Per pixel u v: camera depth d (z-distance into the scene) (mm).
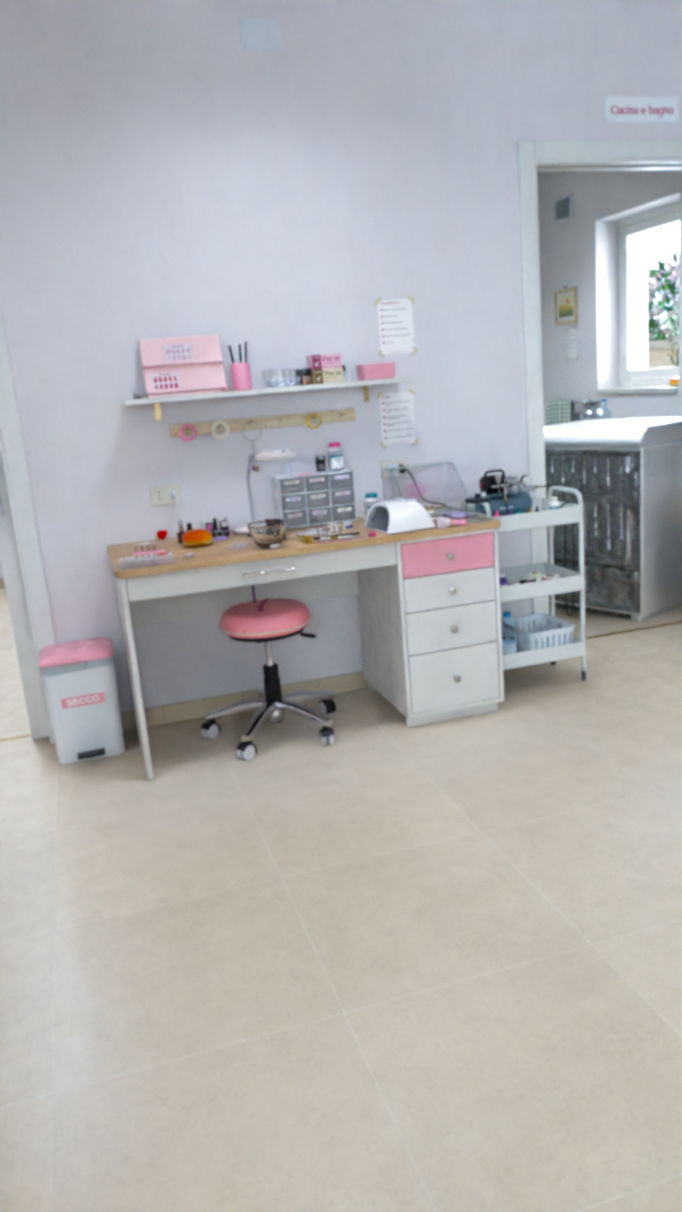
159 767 3342
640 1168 1535
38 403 3391
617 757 3113
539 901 2318
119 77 3245
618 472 4555
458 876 2463
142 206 3355
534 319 3882
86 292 3360
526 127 3712
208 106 3349
